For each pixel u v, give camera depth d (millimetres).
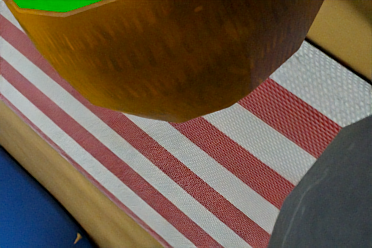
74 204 547
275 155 271
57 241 563
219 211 342
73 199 540
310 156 254
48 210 570
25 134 527
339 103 223
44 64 394
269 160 277
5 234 566
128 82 147
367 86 211
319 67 221
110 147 398
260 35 146
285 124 253
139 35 140
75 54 148
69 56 149
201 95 149
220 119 285
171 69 144
